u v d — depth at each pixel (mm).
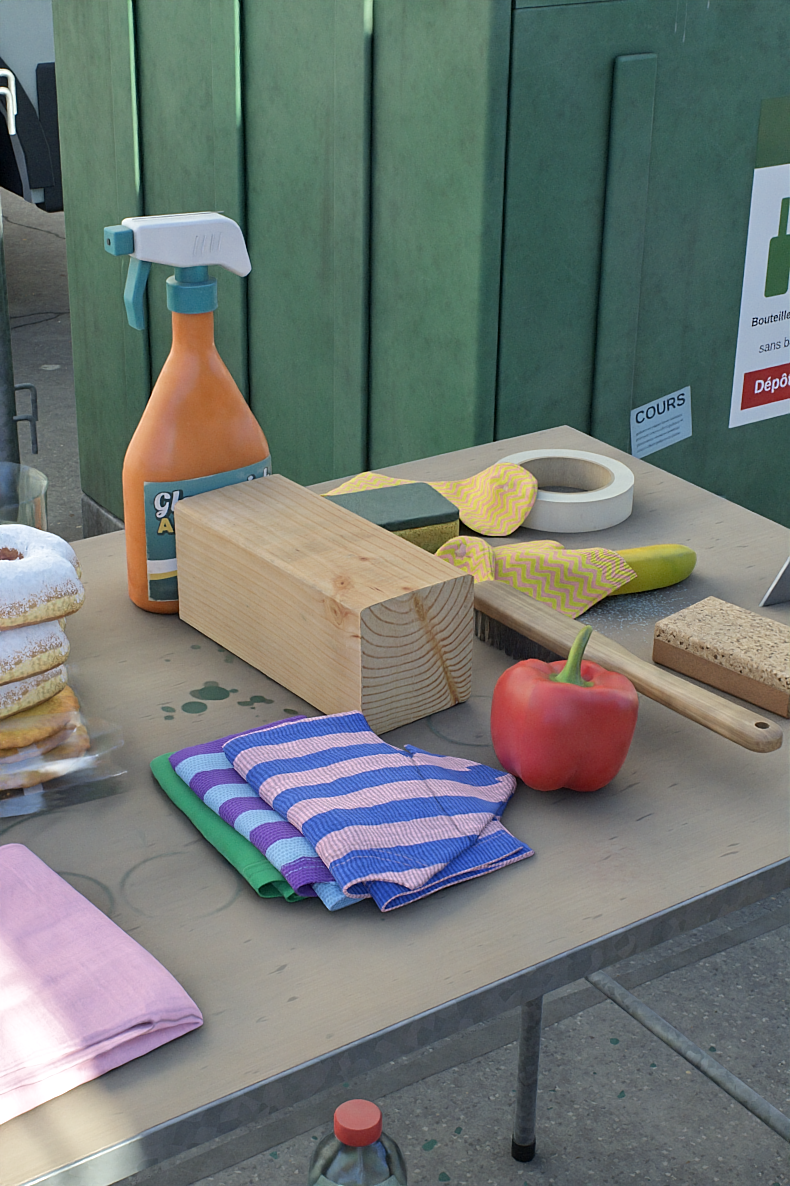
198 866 999
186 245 1187
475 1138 1906
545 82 2036
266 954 929
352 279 2291
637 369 2276
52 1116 820
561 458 1489
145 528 1244
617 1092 1973
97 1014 861
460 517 1408
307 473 2520
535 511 1413
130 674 1196
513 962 926
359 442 2366
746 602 1308
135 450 1234
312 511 1214
